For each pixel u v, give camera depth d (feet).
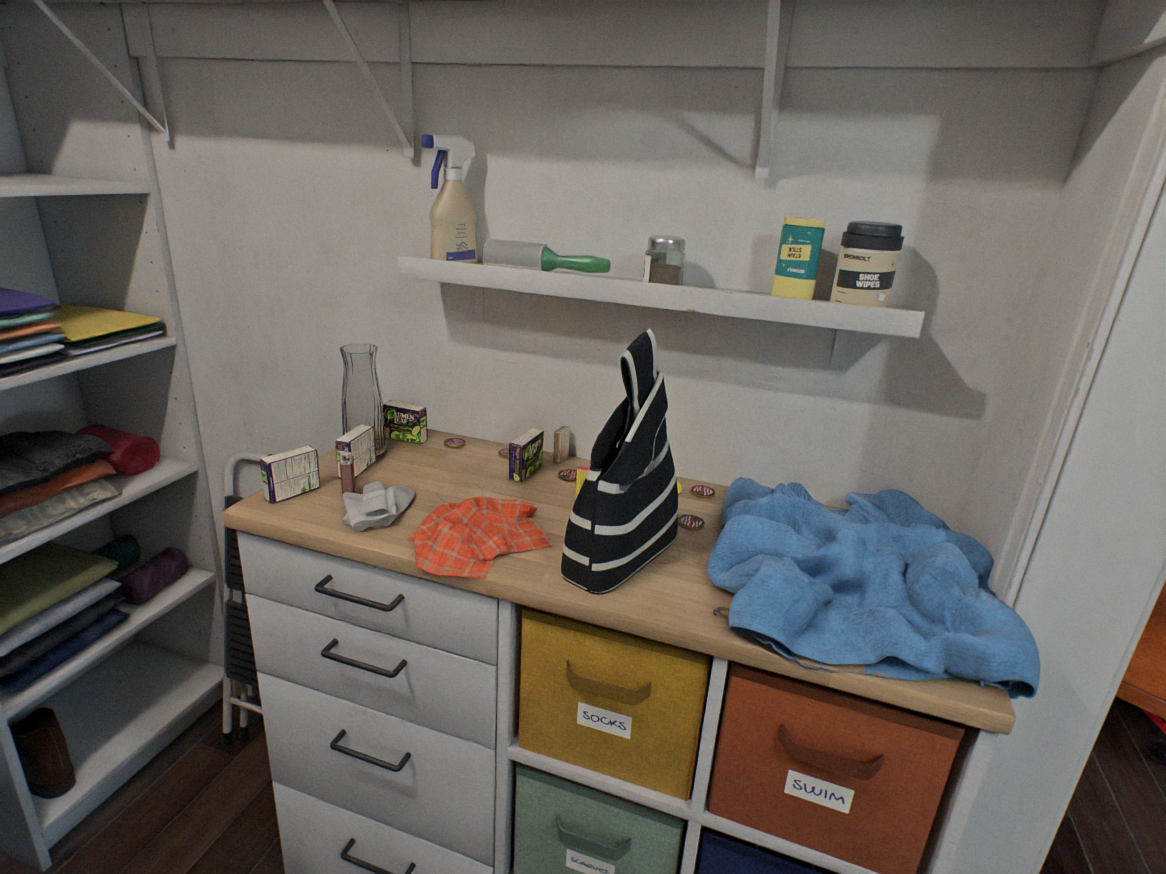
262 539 3.535
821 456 3.845
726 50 3.283
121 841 5.060
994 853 3.166
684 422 4.051
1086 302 2.475
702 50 3.317
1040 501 2.615
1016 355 3.291
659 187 3.654
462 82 3.821
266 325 4.867
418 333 4.465
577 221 3.864
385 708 3.654
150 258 4.932
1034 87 2.997
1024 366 3.153
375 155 4.146
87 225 5.026
